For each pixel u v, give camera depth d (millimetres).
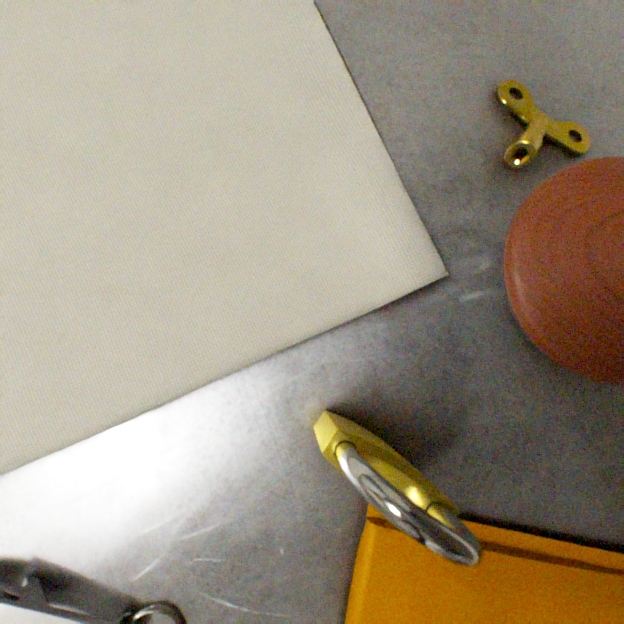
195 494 135
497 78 154
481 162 151
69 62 144
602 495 142
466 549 69
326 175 143
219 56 147
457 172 150
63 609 122
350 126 147
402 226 135
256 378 140
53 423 132
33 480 133
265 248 141
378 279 138
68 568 132
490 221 149
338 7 154
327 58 150
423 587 125
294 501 137
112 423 133
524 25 157
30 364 134
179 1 148
